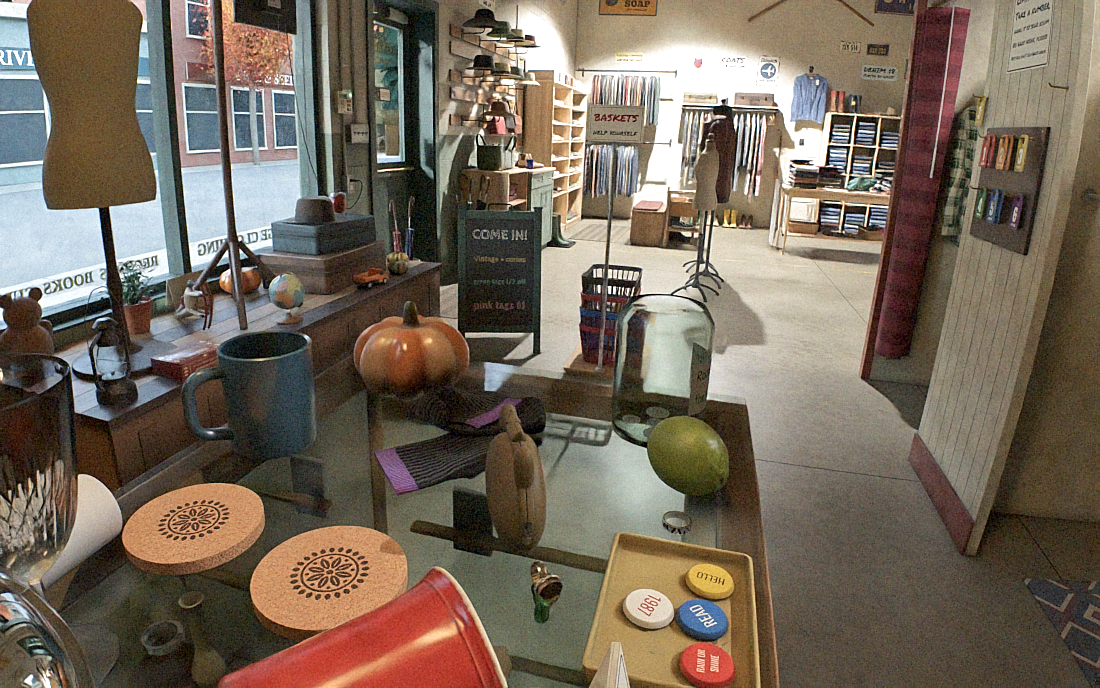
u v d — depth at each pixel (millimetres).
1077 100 1458
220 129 2259
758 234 8637
